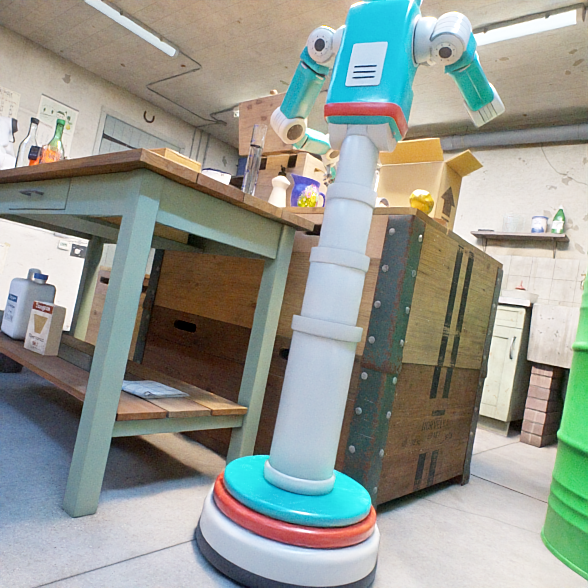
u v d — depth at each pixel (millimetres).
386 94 1019
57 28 3628
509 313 3039
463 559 1178
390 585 993
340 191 1045
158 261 2023
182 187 1132
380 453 1282
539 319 2896
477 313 1718
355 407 1296
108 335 1031
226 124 4896
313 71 1204
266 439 1489
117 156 1059
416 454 1468
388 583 999
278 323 1531
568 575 1202
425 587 1012
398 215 1302
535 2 2419
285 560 868
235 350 1639
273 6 2859
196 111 4753
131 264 1046
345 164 1064
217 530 935
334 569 885
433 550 1196
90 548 917
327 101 1081
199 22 3179
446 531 1330
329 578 881
